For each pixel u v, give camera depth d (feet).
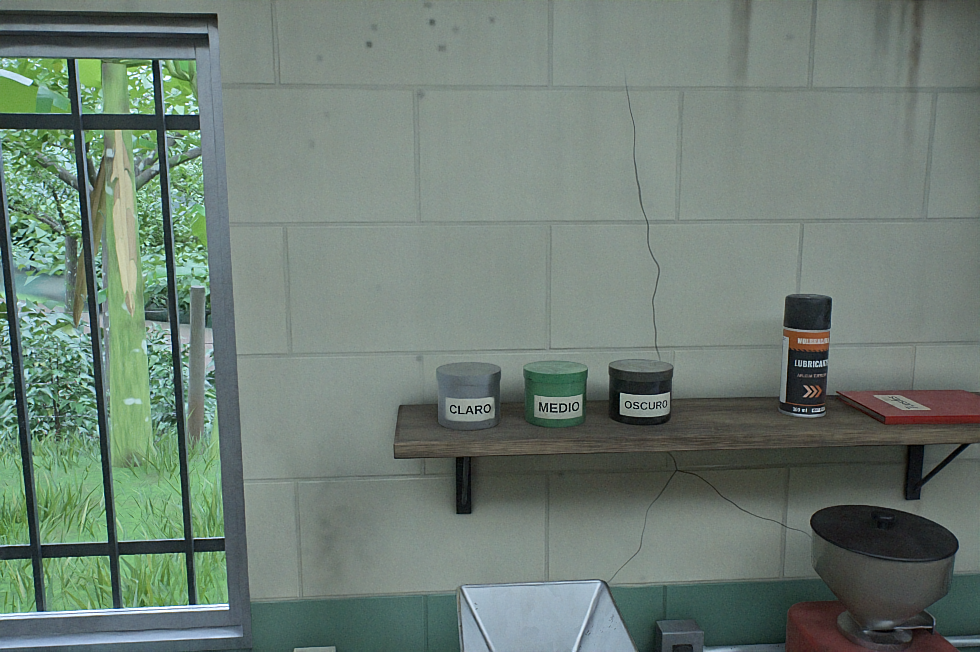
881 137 4.108
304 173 3.920
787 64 4.013
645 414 3.715
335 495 4.192
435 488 4.227
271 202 3.931
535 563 4.337
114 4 3.736
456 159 3.965
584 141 3.998
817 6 3.979
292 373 4.073
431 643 4.365
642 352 4.194
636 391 3.706
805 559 4.454
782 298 4.205
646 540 4.365
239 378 4.056
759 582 4.455
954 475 4.441
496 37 3.887
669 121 4.014
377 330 4.070
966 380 4.356
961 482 4.451
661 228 4.097
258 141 3.880
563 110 3.966
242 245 3.953
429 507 4.241
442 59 3.884
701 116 4.022
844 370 4.295
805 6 3.975
